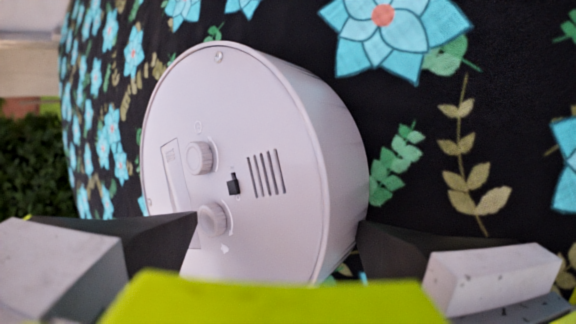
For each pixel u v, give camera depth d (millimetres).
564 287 70
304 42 129
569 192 69
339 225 93
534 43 71
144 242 63
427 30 95
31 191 1364
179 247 91
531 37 71
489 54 82
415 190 107
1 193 1161
